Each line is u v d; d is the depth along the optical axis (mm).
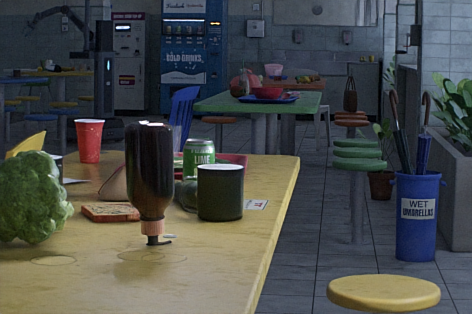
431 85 7252
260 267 1423
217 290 1280
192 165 2041
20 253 1474
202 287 1294
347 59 14783
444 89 7246
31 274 1341
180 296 1245
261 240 1616
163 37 14243
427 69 7243
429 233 5010
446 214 5564
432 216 5007
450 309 4096
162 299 1228
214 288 1290
